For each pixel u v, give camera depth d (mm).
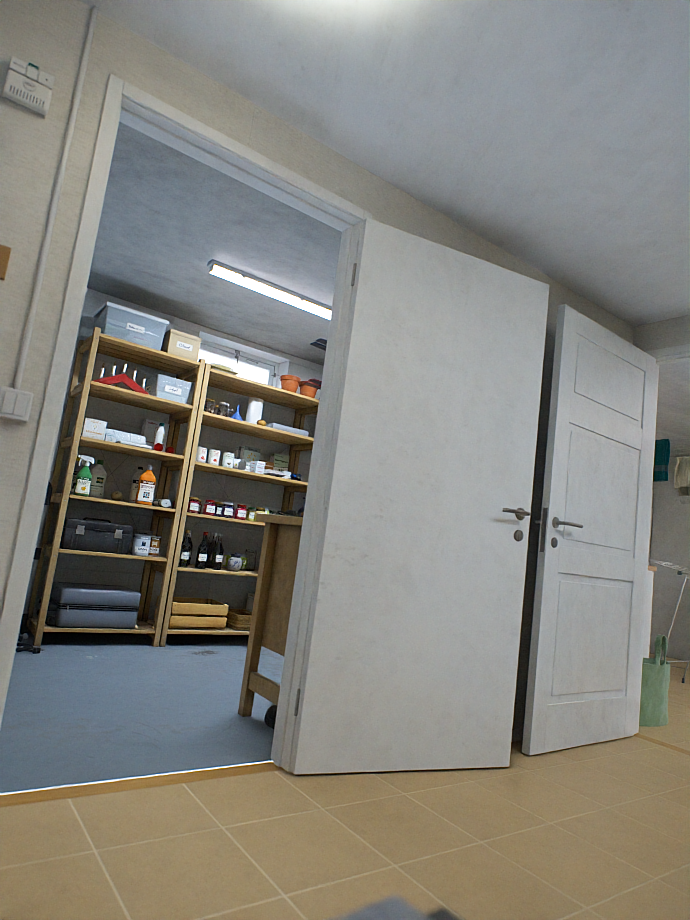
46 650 3309
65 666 3031
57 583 3709
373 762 2136
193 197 2730
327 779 2035
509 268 2860
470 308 2459
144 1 1723
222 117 2005
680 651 6526
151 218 2973
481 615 2369
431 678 2257
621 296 3154
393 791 2006
